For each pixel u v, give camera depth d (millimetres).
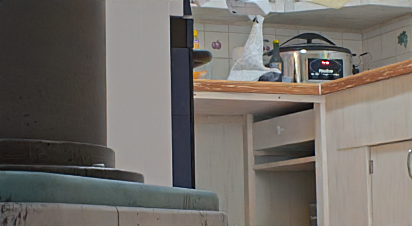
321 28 4830
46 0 518
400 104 3562
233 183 4579
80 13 537
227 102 4168
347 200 3859
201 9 4404
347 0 4318
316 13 4532
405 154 3555
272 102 4198
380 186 3687
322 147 4001
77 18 535
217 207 635
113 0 2010
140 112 2007
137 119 2003
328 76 4386
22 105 504
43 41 515
